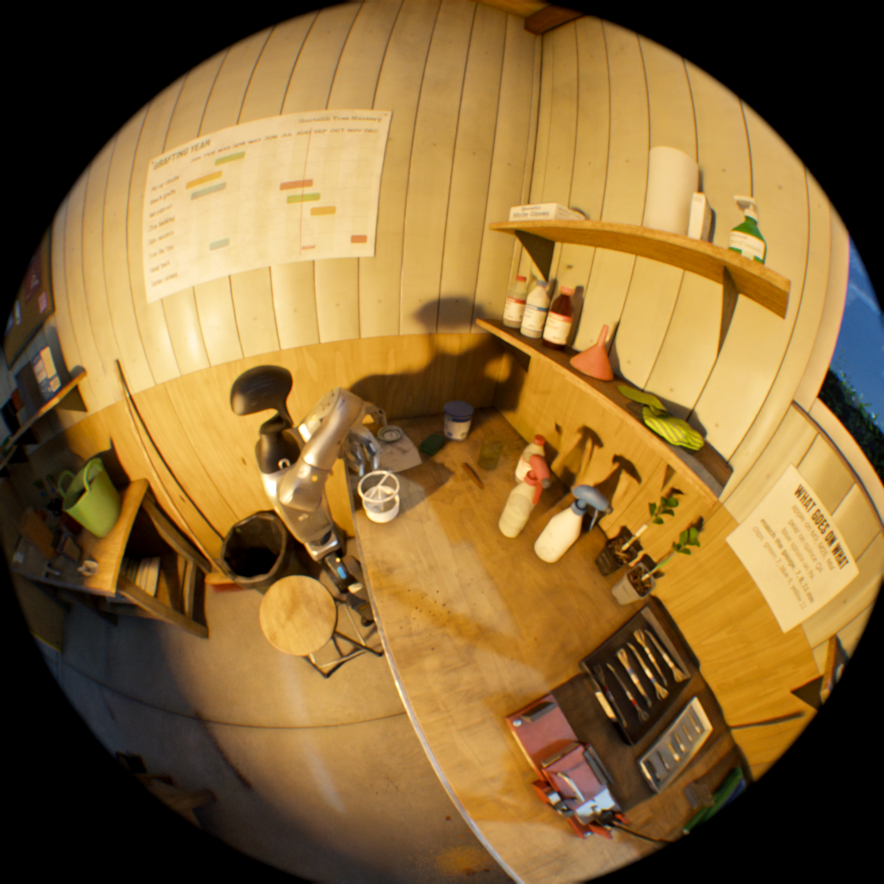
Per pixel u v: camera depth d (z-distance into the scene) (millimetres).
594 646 450
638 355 531
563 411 844
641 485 588
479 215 677
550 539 602
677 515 481
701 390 388
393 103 293
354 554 1461
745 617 236
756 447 271
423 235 679
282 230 498
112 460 536
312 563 1364
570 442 838
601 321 610
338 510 1353
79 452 368
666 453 356
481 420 1152
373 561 612
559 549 596
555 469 933
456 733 306
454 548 667
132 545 804
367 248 645
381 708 797
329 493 1250
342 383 926
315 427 492
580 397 759
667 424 367
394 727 724
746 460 297
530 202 667
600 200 432
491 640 479
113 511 454
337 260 640
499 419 1173
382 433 998
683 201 185
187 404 670
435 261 755
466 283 846
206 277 464
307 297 678
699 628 361
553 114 332
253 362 724
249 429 864
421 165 499
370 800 354
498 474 899
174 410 648
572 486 858
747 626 221
